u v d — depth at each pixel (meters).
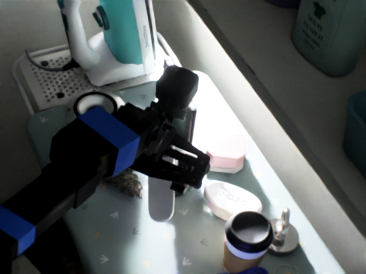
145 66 1.279
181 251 1.025
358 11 0.715
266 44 0.813
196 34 1.353
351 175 0.689
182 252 1.024
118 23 1.201
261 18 0.845
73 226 1.039
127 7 1.184
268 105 0.766
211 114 1.219
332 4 0.727
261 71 0.781
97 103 1.134
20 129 1.662
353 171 0.693
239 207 1.055
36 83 1.265
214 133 1.144
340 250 1.080
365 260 1.023
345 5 0.715
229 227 0.933
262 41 0.816
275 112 0.756
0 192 1.795
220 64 1.292
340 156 0.705
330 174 0.689
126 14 1.191
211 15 0.841
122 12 1.187
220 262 1.018
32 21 1.449
